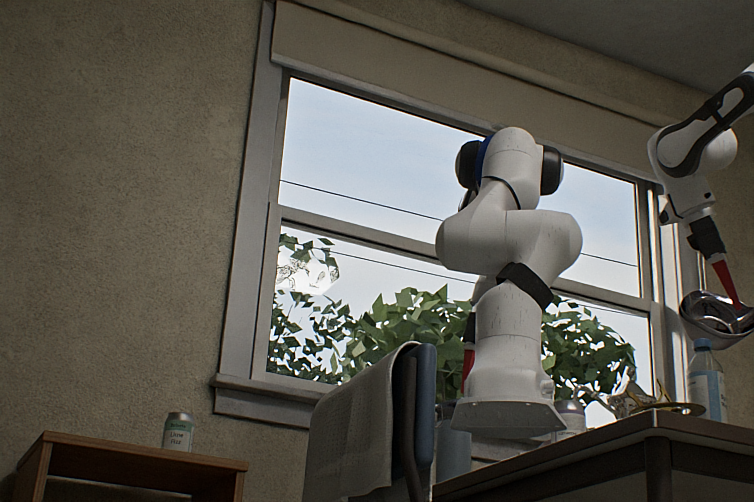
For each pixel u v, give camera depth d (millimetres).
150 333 2534
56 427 2356
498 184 1879
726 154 2054
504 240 1789
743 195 3699
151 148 2713
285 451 2582
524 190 1892
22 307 2417
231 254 2708
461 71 3253
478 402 1579
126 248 2584
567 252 1781
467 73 3261
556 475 1802
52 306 2450
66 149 2605
